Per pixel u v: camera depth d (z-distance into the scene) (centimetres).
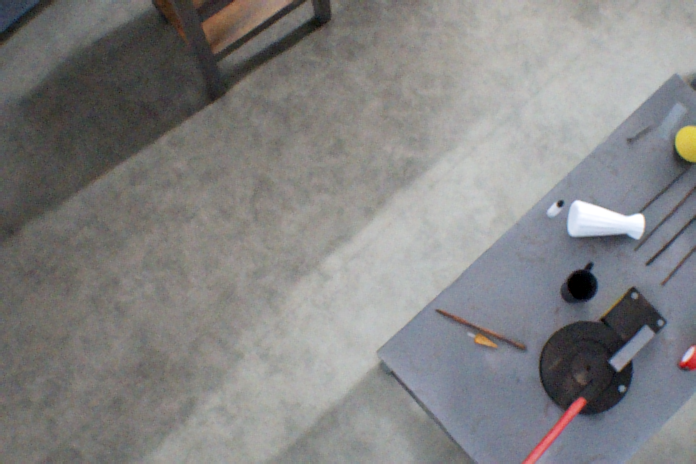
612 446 222.3
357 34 335.3
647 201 236.6
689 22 334.3
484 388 226.4
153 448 302.2
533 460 211.3
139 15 339.1
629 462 297.8
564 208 236.7
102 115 330.1
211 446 302.0
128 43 336.5
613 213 229.7
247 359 308.6
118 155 326.3
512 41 333.5
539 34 334.0
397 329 309.9
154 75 333.2
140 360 309.2
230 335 310.6
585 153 323.0
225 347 309.7
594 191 237.5
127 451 302.1
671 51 331.6
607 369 224.3
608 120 325.7
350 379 306.4
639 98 327.5
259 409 304.6
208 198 321.9
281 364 308.0
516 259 233.8
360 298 312.7
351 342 309.2
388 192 321.1
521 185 320.7
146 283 315.3
